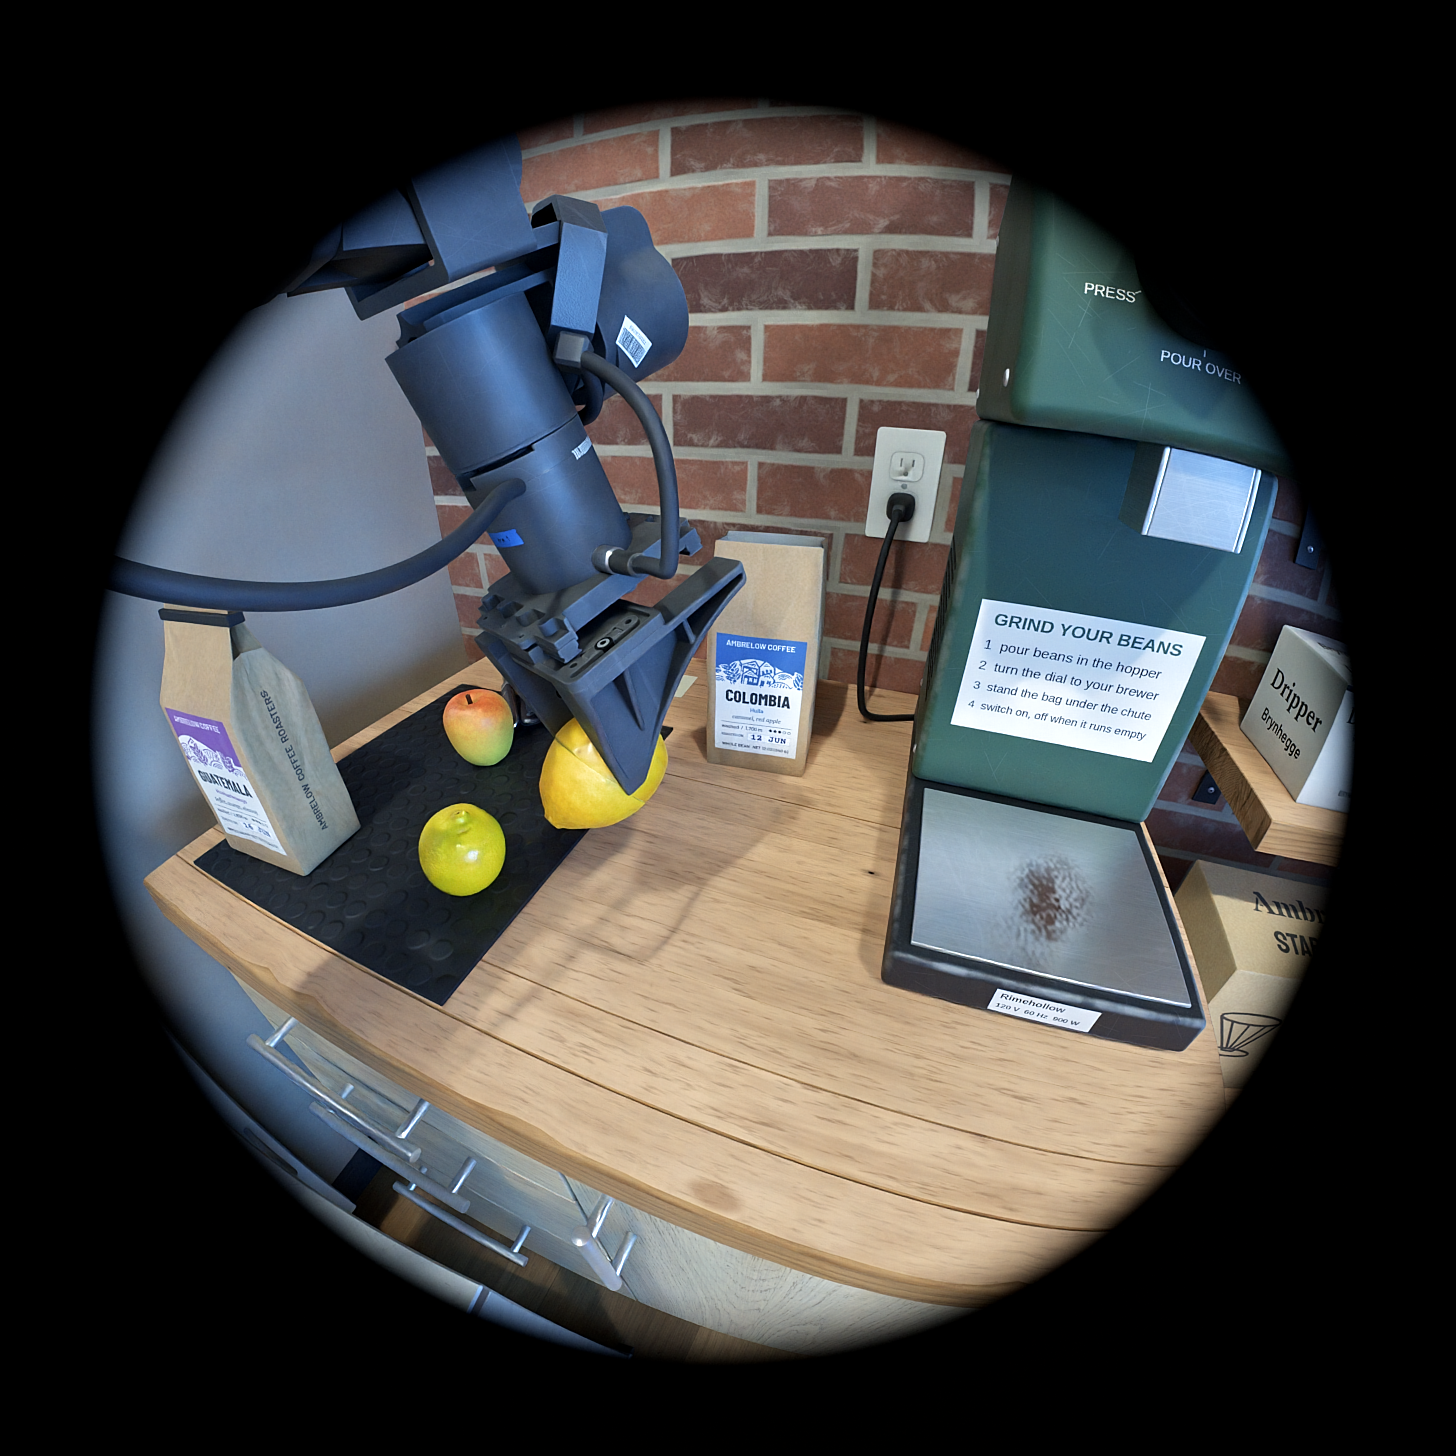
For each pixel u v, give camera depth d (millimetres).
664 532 191
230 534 528
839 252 482
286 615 613
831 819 475
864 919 384
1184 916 528
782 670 472
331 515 640
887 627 654
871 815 480
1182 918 531
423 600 812
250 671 337
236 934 349
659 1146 258
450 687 677
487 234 144
